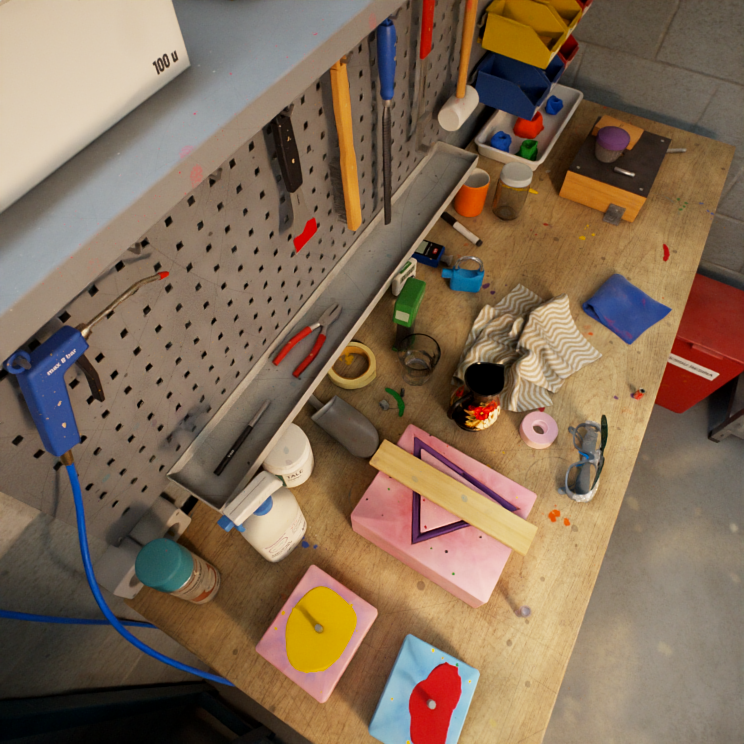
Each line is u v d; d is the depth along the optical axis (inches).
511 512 32.36
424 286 39.05
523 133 57.51
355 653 31.72
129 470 27.75
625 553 68.55
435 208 44.51
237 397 34.97
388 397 40.95
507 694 30.58
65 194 9.54
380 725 27.85
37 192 9.57
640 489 73.07
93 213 9.27
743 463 75.04
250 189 26.36
